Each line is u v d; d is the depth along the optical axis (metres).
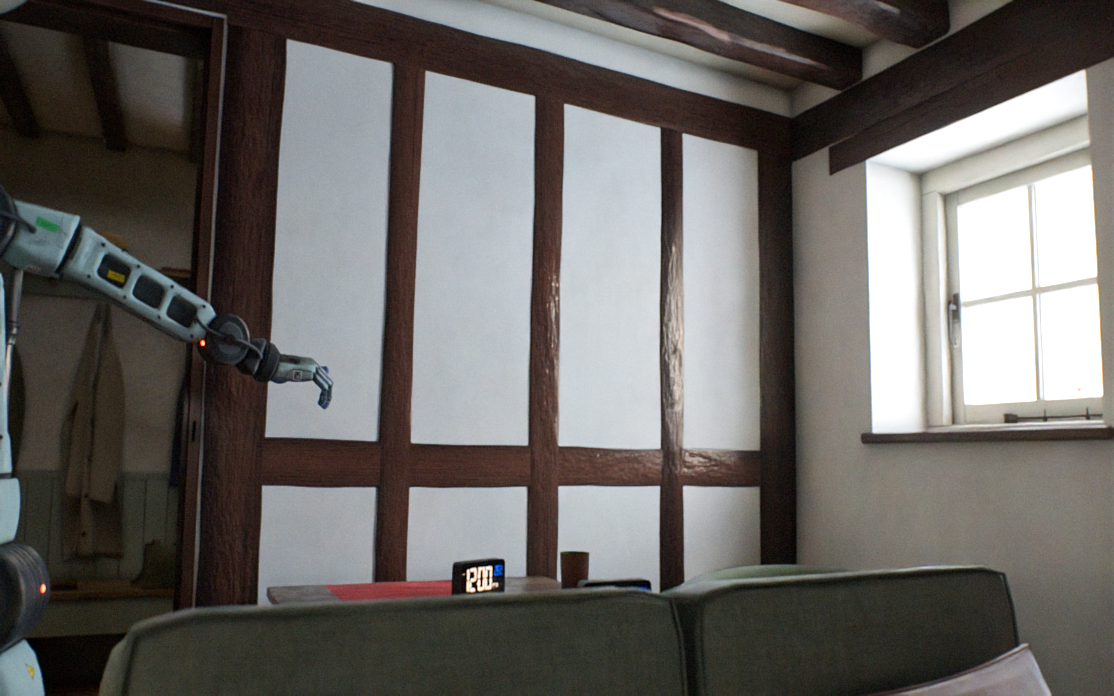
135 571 4.015
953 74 2.298
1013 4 2.133
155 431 4.108
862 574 1.011
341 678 0.702
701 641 0.889
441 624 0.760
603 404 2.500
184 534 1.953
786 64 2.538
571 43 2.547
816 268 2.777
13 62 3.282
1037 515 2.013
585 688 0.800
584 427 2.465
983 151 2.486
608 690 0.812
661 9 2.279
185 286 4.202
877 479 2.487
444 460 2.257
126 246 3.932
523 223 2.425
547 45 2.507
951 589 1.070
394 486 2.187
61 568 3.872
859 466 2.556
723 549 2.660
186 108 3.721
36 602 1.156
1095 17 1.931
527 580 2.214
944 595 1.060
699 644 0.884
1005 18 2.153
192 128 3.837
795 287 2.869
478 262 2.351
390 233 2.236
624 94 2.614
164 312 1.349
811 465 2.751
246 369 1.449
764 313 2.806
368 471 2.160
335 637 0.715
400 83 2.280
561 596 0.824
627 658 0.833
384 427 2.188
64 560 3.871
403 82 2.285
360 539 2.142
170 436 4.138
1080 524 1.913
